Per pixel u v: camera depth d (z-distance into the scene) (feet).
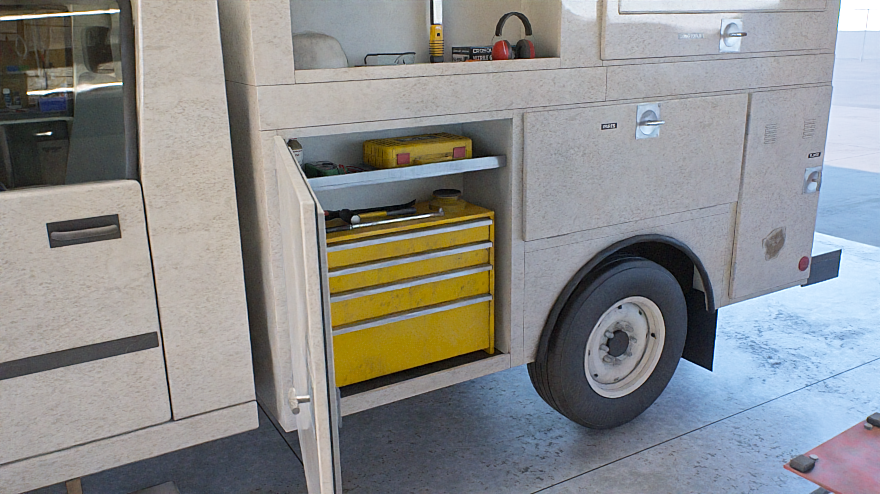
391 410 11.763
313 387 4.877
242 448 10.780
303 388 6.074
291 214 5.479
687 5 9.561
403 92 7.938
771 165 11.141
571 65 8.986
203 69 6.947
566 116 8.986
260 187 7.566
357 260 8.419
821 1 10.851
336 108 7.604
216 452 10.691
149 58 6.694
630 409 11.019
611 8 8.960
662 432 10.994
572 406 10.422
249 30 7.056
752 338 14.154
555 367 10.139
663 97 9.845
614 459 10.341
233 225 7.441
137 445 7.467
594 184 9.470
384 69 7.784
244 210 8.244
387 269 8.643
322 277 4.774
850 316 15.102
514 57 9.440
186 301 7.386
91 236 6.683
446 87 8.184
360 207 9.344
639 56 9.361
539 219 9.156
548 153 8.983
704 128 10.232
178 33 6.765
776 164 11.195
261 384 8.825
